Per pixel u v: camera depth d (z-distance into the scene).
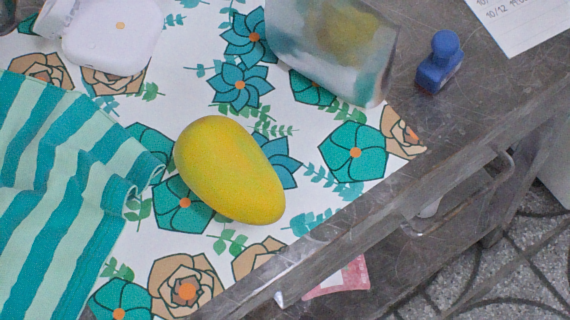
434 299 1.774
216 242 0.912
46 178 0.915
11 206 0.880
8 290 0.889
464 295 1.777
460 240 1.620
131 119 0.965
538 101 0.995
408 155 0.948
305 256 0.907
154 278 0.898
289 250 0.909
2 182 0.928
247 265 0.903
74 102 0.956
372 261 1.606
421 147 0.951
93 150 0.949
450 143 0.953
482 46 0.998
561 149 1.655
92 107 0.965
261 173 0.885
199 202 0.929
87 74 0.986
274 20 0.916
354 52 0.875
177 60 0.992
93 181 0.901
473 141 0.956
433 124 0.962
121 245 0.911
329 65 0.909
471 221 1.633
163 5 1.020
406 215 1.055
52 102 0.970
